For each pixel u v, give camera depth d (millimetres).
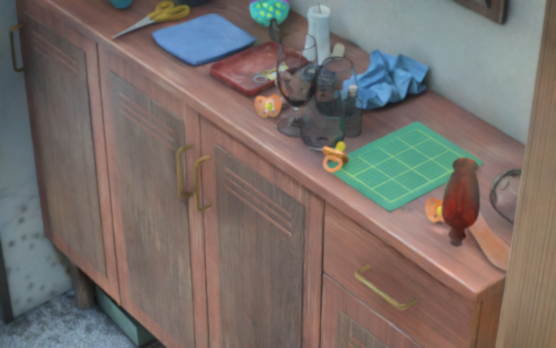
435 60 2442
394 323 2275
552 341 1585
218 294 2756
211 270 2733
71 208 3174
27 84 3070
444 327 2160
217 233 2634
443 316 2149
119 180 2888
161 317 3031
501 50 2287
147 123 2664
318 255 2373
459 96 2436
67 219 3224
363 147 2320
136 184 2829
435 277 2118
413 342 2254
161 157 2681
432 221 2156
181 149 2545
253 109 2415
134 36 2627
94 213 3076
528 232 1532
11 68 3095
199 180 2602
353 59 2565
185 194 2631
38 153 3198
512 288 1602
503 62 2297
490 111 2386
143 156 2743
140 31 2644
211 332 2863
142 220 2884
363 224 2189
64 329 3530
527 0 2177
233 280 2669
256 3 2614
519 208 1525
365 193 2213
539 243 1525
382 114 2410
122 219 2965
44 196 3288
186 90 2465
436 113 2418
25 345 3479
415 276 2162
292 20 2686
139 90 2633
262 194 2425
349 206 2198
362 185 2231
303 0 2683
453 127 2382
